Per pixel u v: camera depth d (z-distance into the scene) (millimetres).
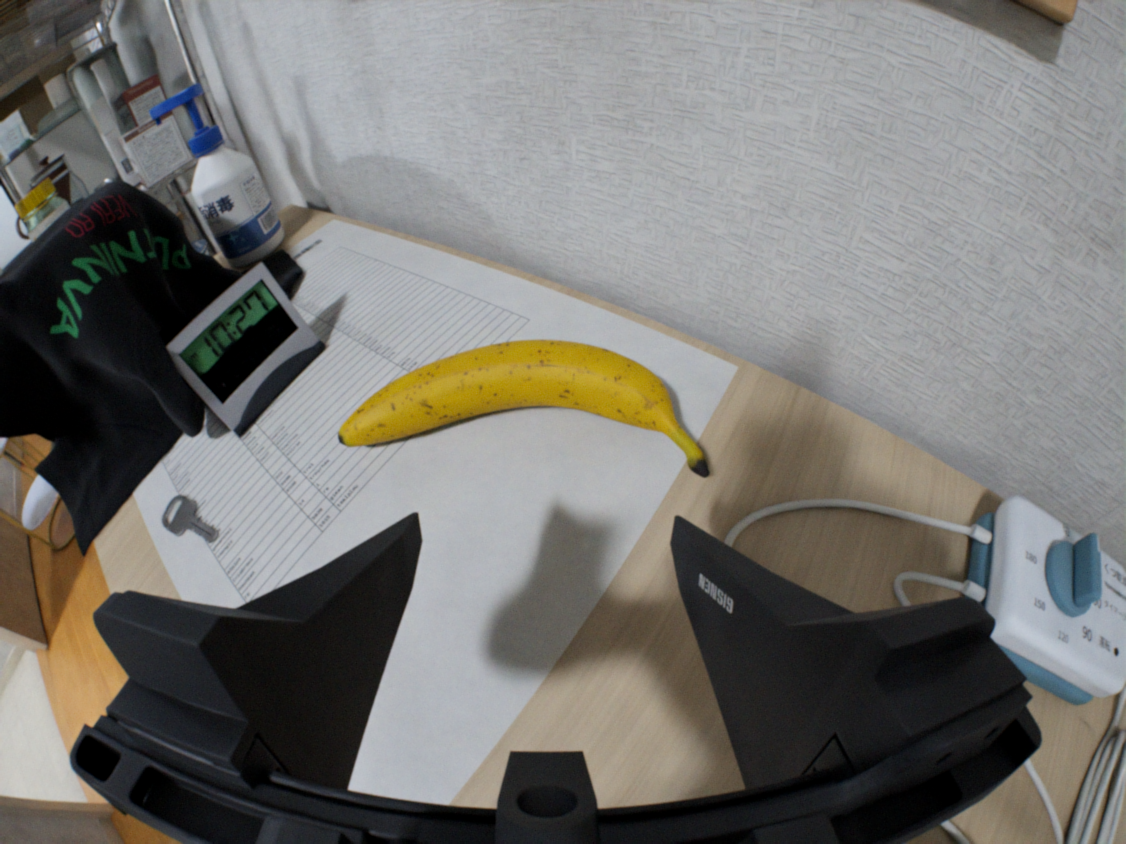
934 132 114
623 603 174
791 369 250
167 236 217
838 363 225
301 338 258
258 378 237
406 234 355
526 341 217
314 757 61
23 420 143
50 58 553
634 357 253
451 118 249
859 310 195
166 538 189
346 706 75
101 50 284
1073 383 129
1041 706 115
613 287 289
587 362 207
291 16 226
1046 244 107
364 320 286
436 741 141
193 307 249
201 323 201
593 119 203
